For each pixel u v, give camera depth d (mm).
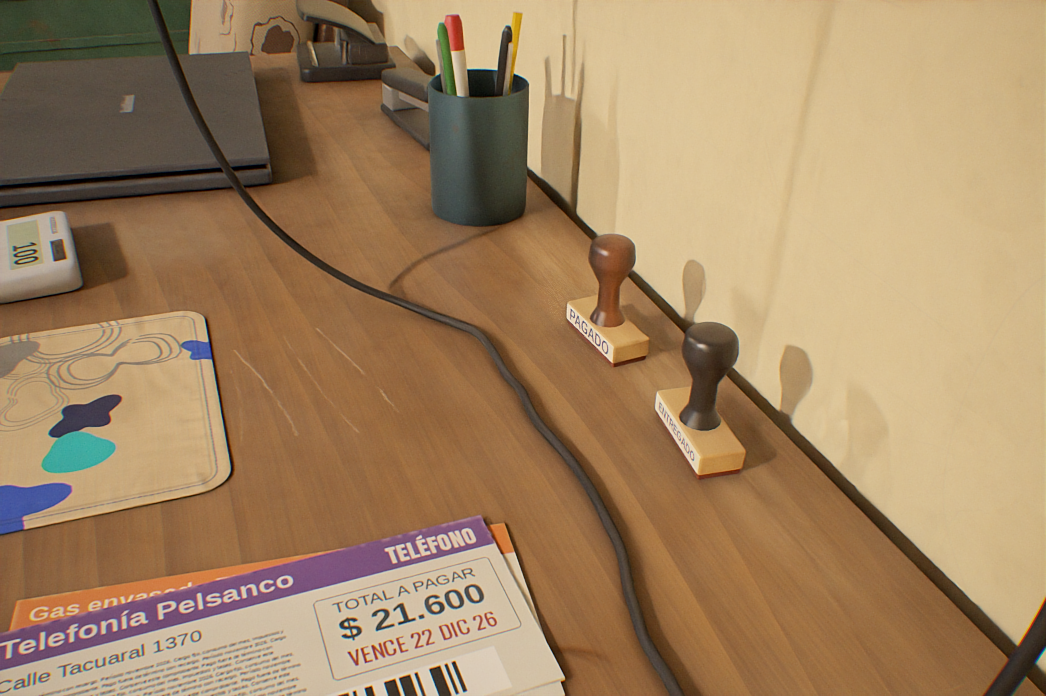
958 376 409
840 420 493
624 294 639
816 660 380
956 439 417
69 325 589
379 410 519
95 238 695
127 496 453
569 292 640
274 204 754
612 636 388
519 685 363
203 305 614
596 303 594
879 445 467
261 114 943
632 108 654
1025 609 396
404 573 411
